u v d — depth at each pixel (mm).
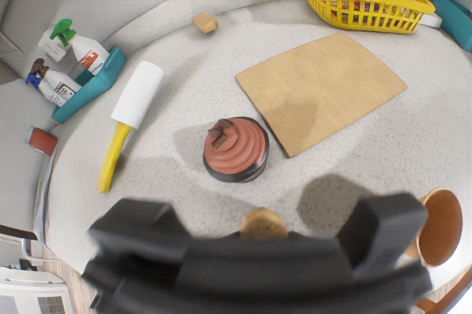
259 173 168
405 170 133
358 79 180
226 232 166
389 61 179
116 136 229
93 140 303
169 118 244
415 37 178
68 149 347
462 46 120
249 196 173
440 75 142
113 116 214
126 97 215
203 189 189
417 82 155
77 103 376
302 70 206
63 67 376
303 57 214
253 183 176
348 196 145
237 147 132
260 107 202
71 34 226
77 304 1096
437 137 126
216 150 135
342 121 168
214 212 176
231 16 323
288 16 271
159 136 237
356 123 166
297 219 152
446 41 149
